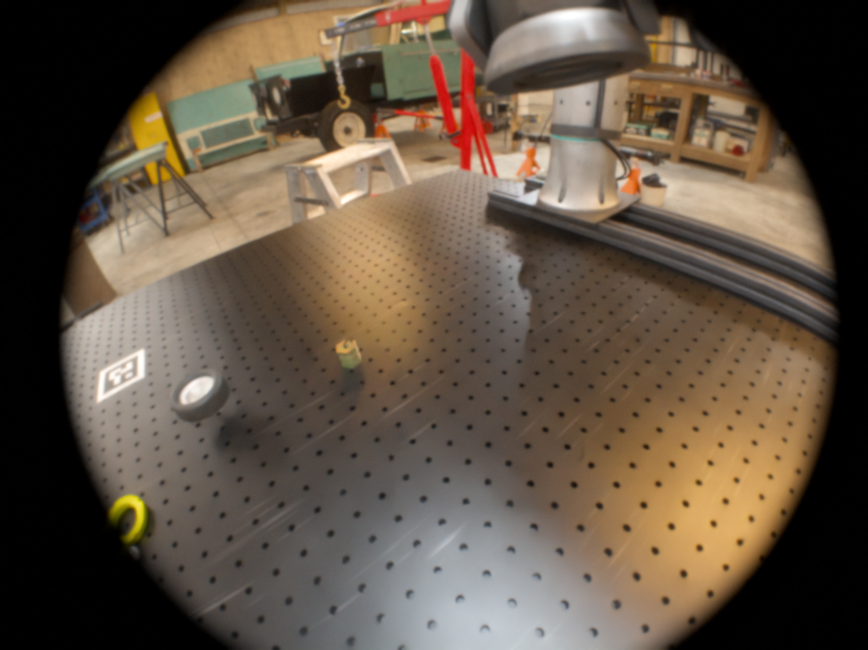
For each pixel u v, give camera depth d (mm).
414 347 417
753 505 233
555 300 465
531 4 69
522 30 72
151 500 281
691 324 403
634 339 393
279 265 629
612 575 216
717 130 4811
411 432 325
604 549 232
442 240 640
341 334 450
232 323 494
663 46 5109
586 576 225
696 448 280
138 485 293
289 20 5706
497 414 332
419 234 670
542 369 371
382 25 1685
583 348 390
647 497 255
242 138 6013
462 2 84
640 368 358
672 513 242
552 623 199
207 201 3923
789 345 357
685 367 352
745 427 288
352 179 3782
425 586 224
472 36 86
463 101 2049
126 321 535
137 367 435
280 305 519
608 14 65
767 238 2034
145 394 392
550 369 370
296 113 3860
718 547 216
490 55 84
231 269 638
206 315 519
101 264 2859
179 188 4892
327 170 1183
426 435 321
